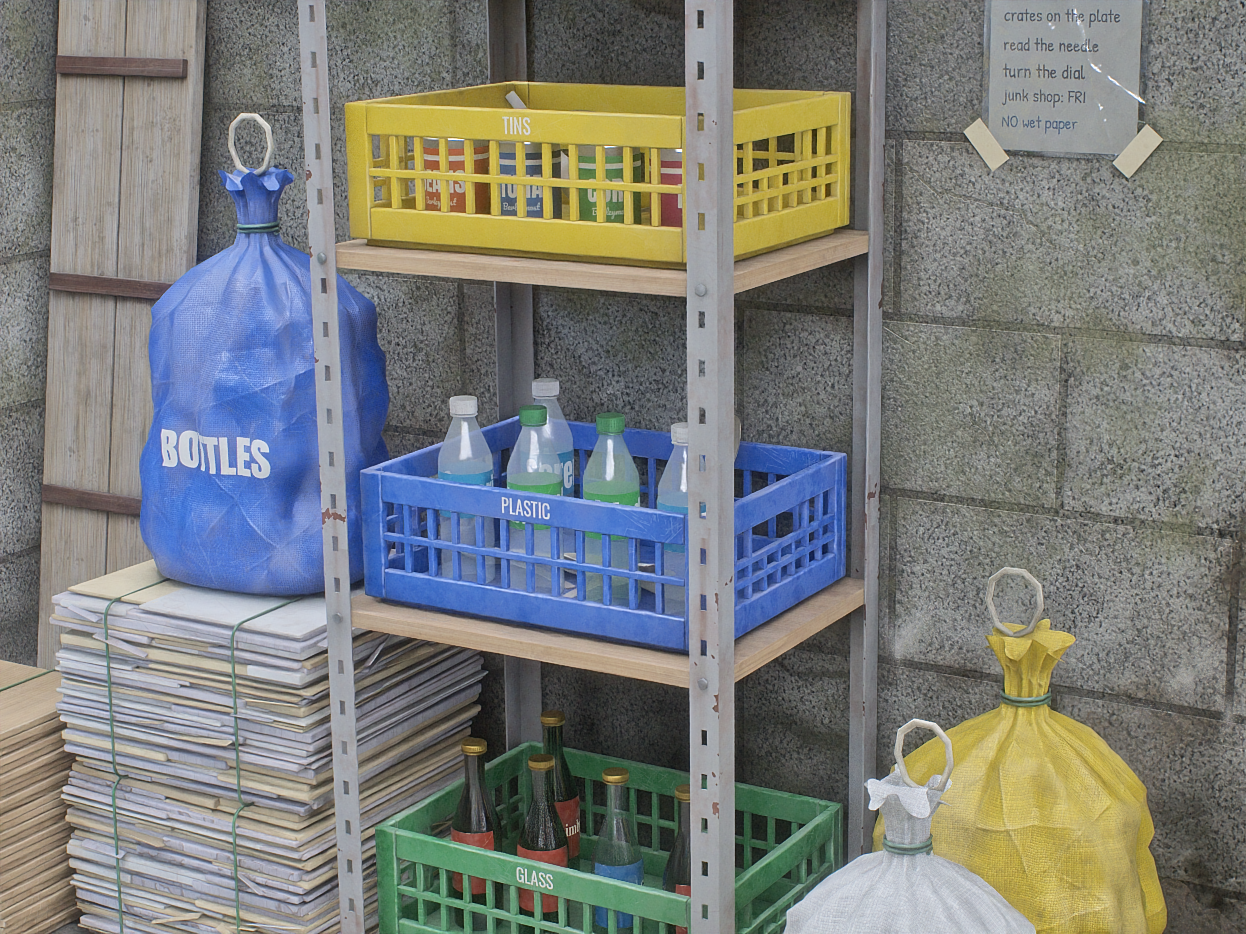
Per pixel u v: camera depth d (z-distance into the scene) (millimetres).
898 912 2244
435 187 2590
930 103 2593
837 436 2744
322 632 2761
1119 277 2522
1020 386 2610
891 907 2254
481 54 2889
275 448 2786
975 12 2543
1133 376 2538
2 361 3214
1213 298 2473
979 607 2695
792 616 2619
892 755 2798
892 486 2720
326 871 2817
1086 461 2588
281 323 2773
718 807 2453
